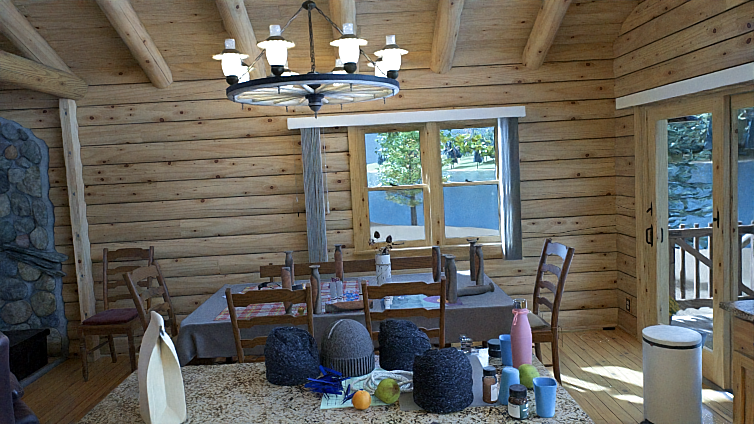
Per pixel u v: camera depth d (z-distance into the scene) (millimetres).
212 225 4943
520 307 1828
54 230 4922
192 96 4853
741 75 3033
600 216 5036
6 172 4810
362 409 1645
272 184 4926
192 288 4989
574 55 4898
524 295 5084
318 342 3250
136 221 4952
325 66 4852
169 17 4290
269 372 1904
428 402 1612
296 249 4995
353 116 4735
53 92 4412
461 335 2079
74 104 4820
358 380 1860
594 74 4915
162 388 1615
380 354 1987
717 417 3297
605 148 4971
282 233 4985
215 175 4918
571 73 4906
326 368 1798
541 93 4912
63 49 4566
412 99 4889
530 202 5005
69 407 3955
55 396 4170
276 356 1871
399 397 1720
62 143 4862
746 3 3207
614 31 4770
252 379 1946
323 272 4644
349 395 1738
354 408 1669
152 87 4834
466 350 2034
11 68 3793
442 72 4858
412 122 4884
